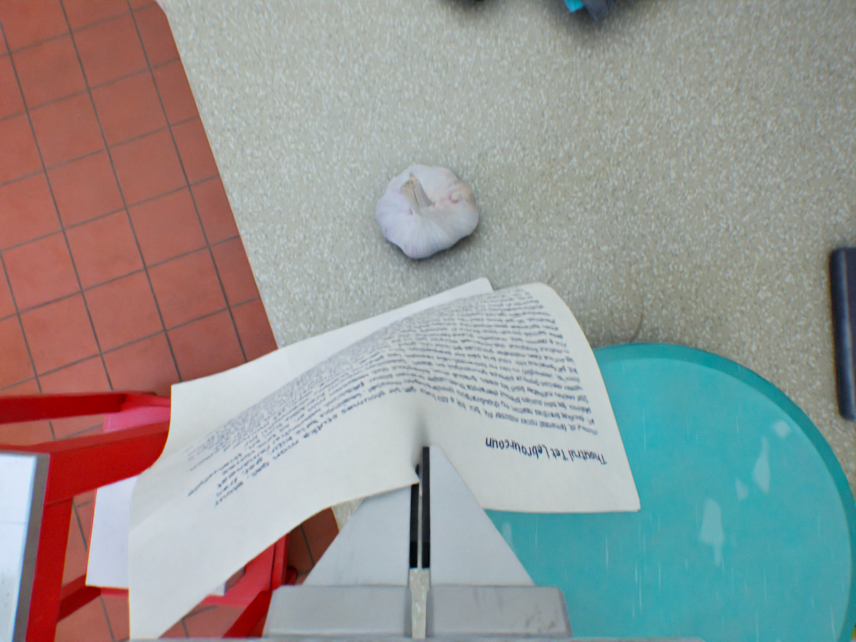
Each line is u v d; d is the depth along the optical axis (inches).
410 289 14.40
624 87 14.88
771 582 10.35
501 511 10.50
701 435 10.61
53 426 49.24
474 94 14.89
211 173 51.34
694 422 10.64
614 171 14.67
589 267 14.43
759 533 10.44
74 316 50.16
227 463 6.70
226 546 5.12
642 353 10.74
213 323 50.03
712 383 10.71
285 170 14.72
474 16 15.09
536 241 14.50
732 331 14.25
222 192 51.16
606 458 9.45
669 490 10.52
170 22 15.18
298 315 14.35
